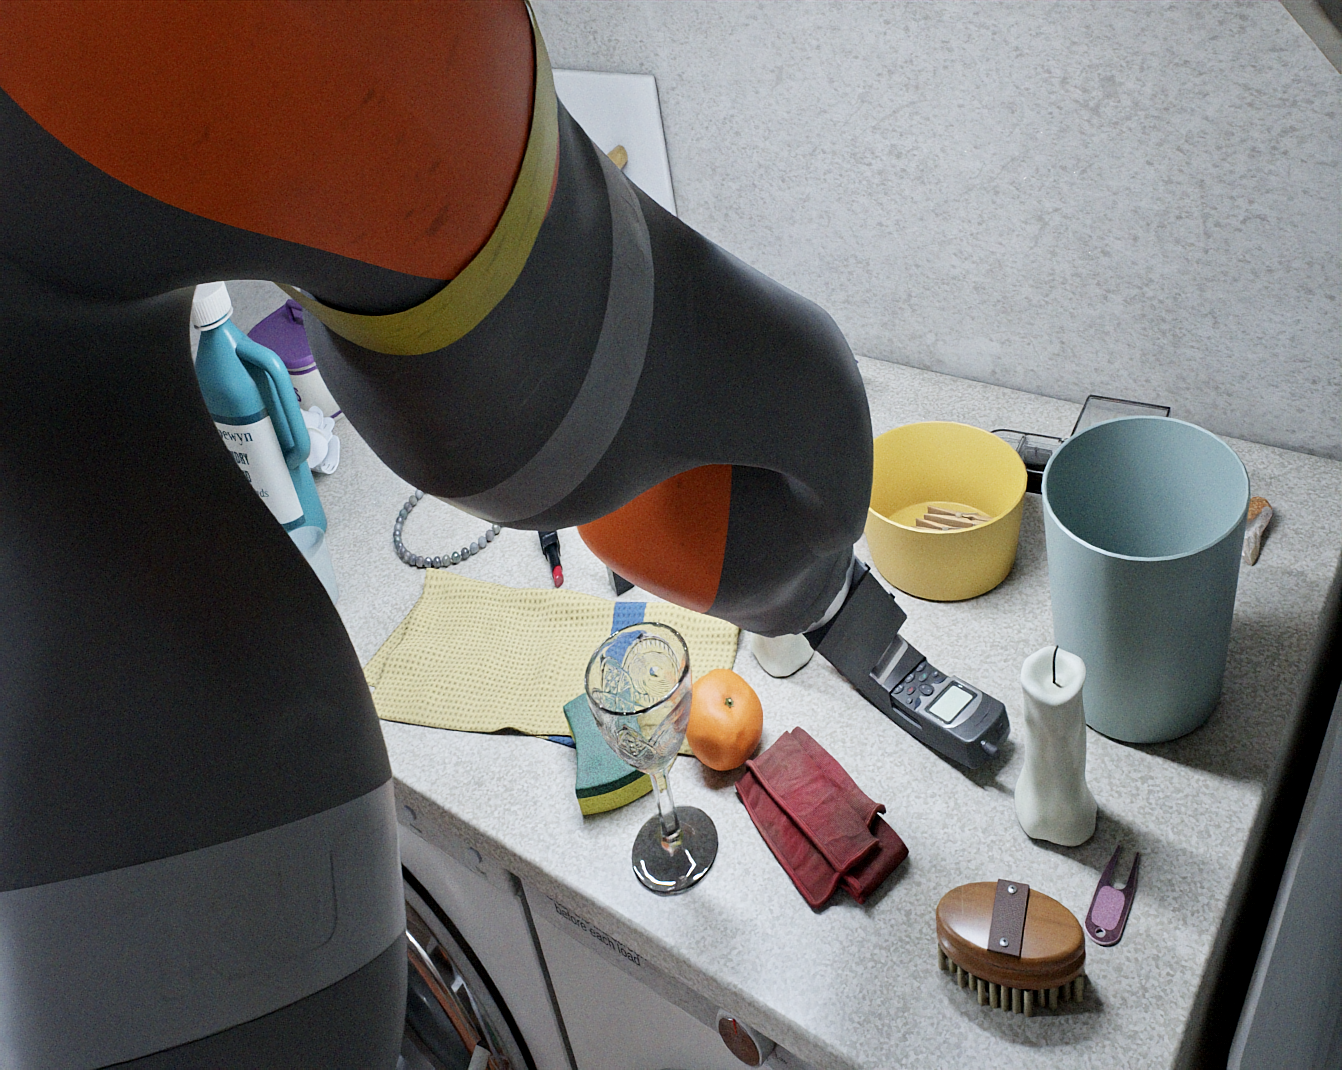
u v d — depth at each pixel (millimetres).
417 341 377
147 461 319
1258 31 990
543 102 375
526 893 1176
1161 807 889
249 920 279
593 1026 1231
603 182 462
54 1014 261
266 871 283
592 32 1447
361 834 310
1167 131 1072
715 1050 1078
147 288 330
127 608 282
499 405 427
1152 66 1055
